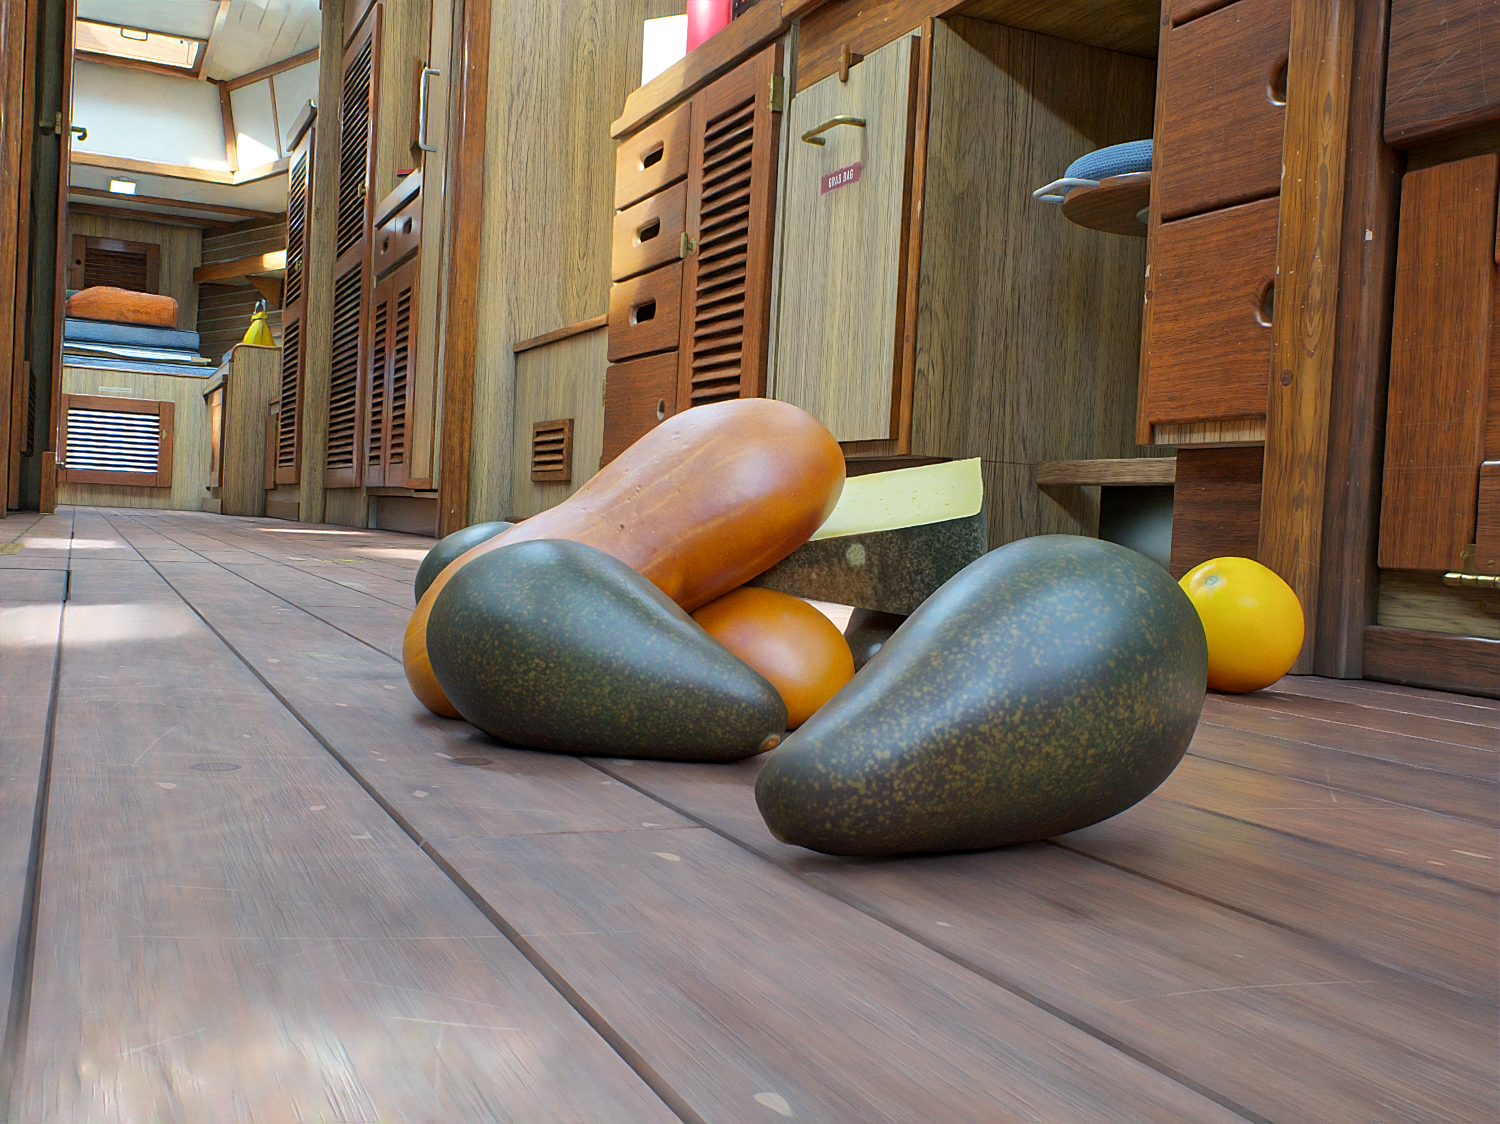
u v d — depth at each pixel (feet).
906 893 0.925
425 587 2.213
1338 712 2.127
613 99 11.226
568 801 1.165
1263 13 4.025
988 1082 0.612
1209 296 4.178
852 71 6.183
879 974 0.753
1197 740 1.735
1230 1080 0.629
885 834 0.969
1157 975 0.777
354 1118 0.543
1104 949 0.822
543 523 1.638
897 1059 0.633
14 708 1.500
